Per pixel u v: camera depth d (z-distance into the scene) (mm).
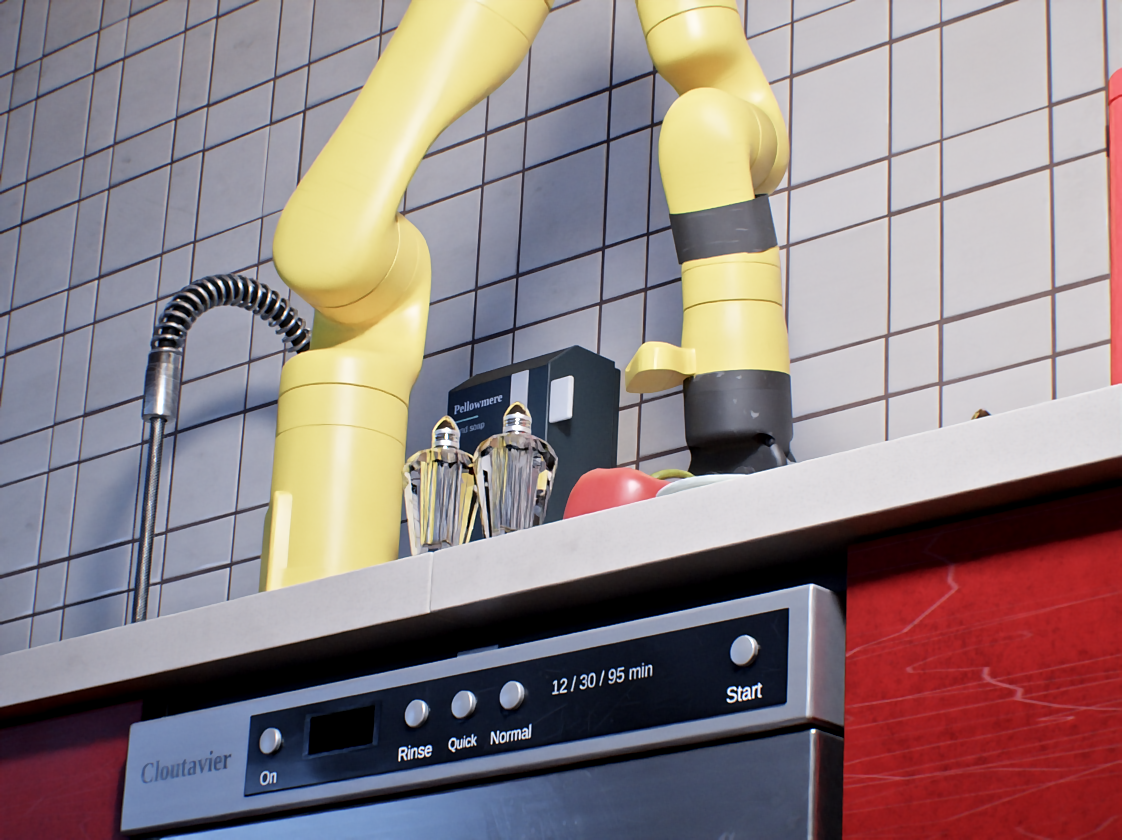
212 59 3278
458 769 1733
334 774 1806
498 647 1795
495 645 1797
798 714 1564
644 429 2634
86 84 3443
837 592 1625
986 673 1508
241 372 3072
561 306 2757
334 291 2045
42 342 3354
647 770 1634
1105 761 1441
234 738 1885
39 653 2049
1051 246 2371
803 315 2539
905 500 1546
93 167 3381
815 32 2626
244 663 1913
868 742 1549
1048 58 2429
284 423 2028
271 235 3104
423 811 1749
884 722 1545
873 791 1537
